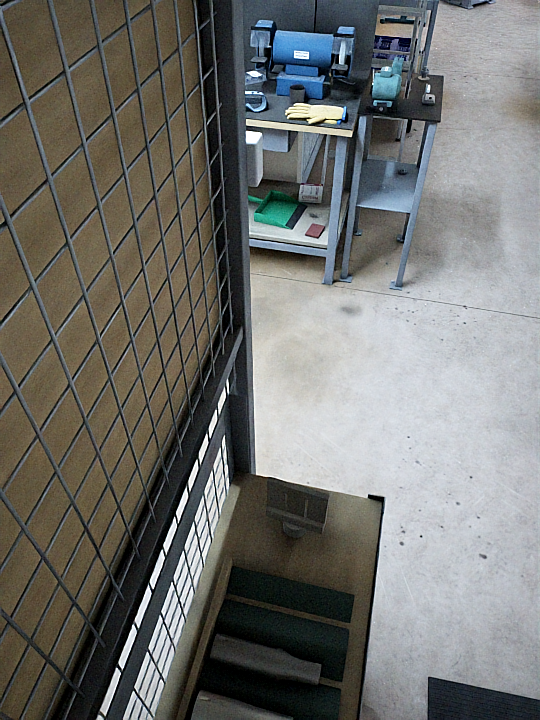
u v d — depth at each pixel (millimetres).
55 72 394
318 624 828
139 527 709
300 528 902
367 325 2599
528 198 3352
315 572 883
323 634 811
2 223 337
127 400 566
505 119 4082
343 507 960
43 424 421
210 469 824
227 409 867
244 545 913
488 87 4477
